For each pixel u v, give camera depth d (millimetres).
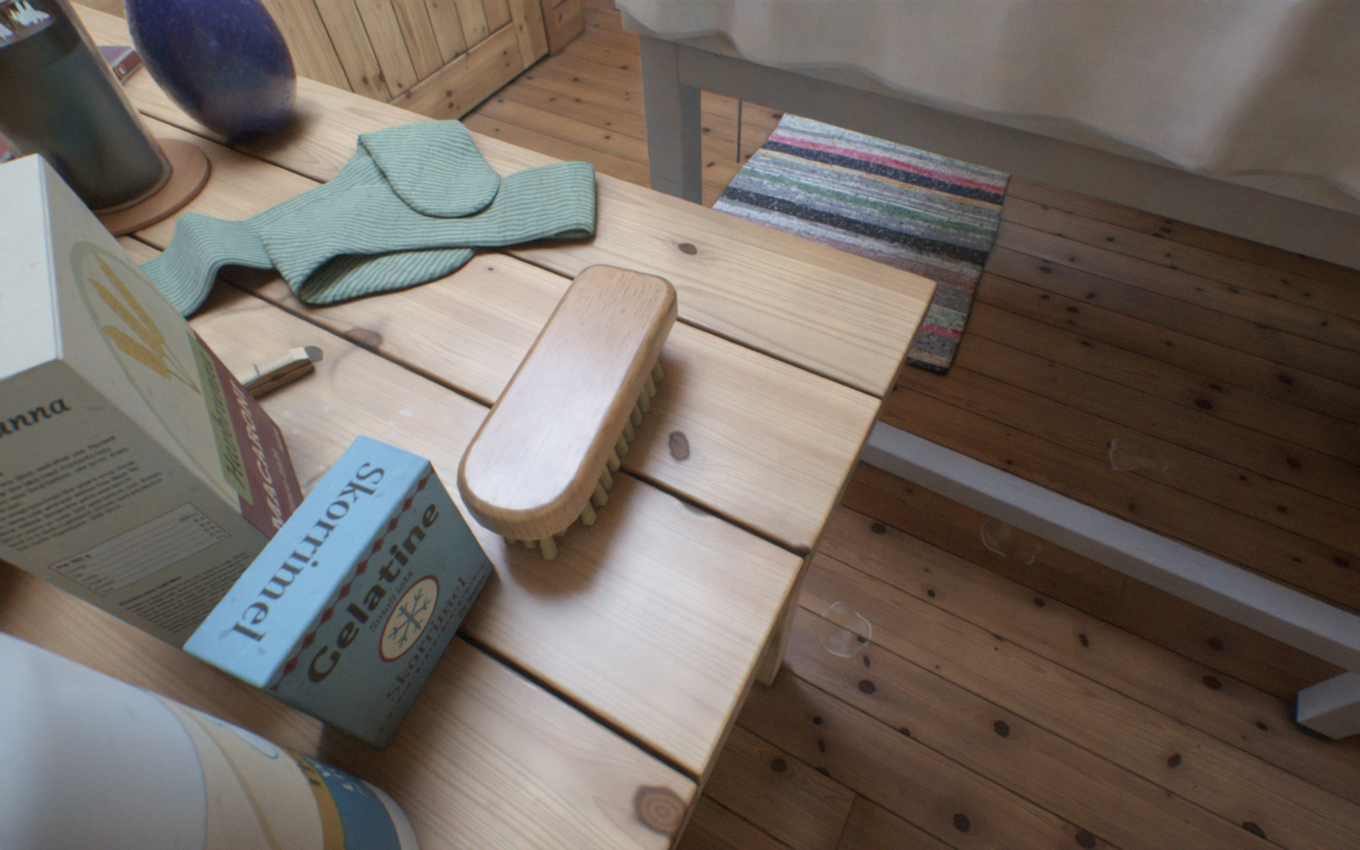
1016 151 557
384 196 458
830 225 1548
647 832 244
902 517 1108
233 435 268
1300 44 392
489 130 1820
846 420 351
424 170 470
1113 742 904
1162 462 1162
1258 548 1065
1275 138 438
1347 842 834
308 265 400
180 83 457
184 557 233
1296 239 502
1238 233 518
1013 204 1589
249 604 203
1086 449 1180
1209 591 806
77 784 108
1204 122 443
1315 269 1439
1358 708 820
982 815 857
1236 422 1209
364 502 223
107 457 194
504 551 310
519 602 296
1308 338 1325
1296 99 417
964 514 1110
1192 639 983
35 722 106
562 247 436
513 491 274
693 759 258
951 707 934
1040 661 969
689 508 322
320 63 1444
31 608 298
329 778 202
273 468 299
